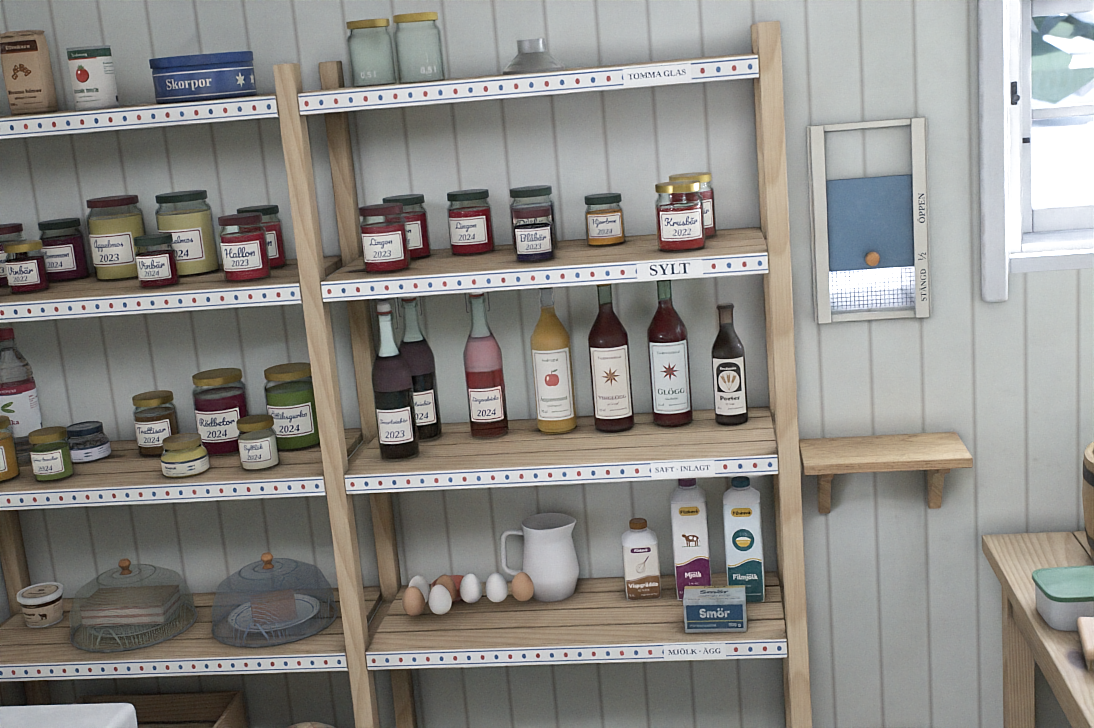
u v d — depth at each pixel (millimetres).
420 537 2795
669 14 2508
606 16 2521
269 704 2919
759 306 2612
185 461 2498
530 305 2660
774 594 2611
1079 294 2542
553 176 2598
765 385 2645
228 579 2863
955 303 2570
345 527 2460
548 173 2598
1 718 2097
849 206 2541
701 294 2619
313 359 2394
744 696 2797
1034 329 2565
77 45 2640
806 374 2632
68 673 2588
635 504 2729
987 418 2613
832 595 2727
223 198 2678
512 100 2574
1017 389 2594
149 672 2569
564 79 2237
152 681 2937
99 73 2379
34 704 2933
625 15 2516
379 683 2880
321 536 2818
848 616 2734
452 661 2496
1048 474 2625
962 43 2464
